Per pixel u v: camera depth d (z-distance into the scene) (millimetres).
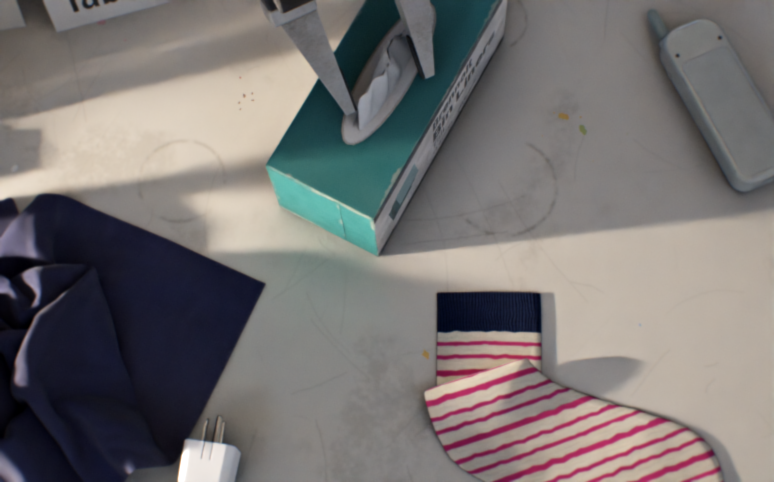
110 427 923
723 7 1035
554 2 1043
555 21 1038
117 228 999
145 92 1034
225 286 981
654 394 944
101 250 994
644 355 953
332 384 956
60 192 1011
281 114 1023
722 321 959
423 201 997
